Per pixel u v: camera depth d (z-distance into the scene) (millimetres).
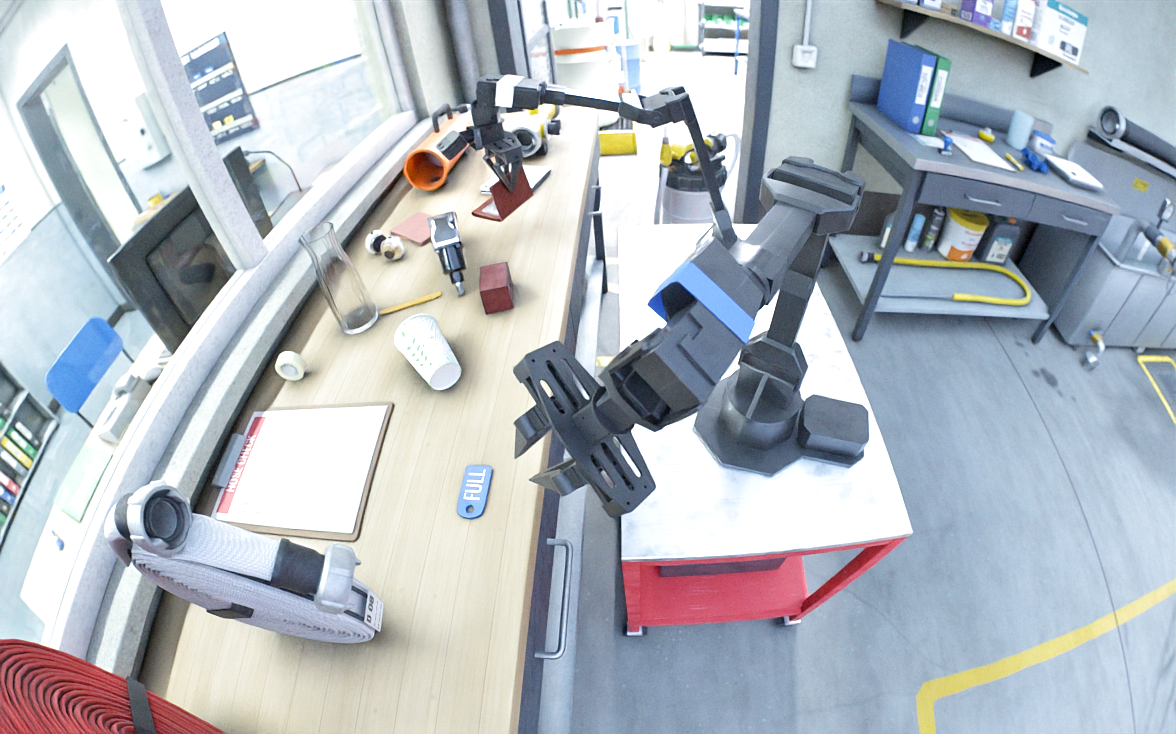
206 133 587
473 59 1545
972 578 1142
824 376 826
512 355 723
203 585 277
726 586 1069
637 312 977
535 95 686
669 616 1034
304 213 917
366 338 783
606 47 2680
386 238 963
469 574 497
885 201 1974
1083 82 1195
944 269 1871
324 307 862
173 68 466
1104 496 1185
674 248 1125
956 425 1533
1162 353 1604
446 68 1536
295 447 623
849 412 704
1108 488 1200
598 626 1223
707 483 706
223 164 647
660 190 1704
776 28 1443
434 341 671
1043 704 793
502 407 657
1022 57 1243
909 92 1281
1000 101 1442
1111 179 1452
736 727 994
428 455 610
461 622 459
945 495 1353
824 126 1741
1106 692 712
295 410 673
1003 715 823
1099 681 751
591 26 2601
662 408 337
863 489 667
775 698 1032
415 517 549
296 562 263
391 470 597
